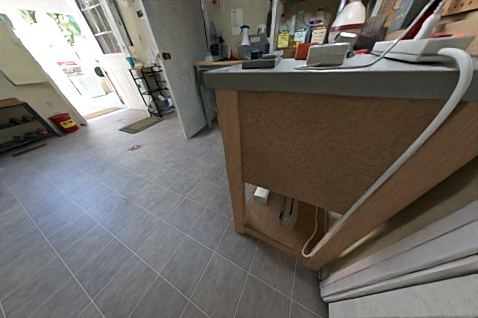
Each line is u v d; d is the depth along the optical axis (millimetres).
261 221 796
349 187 350
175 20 1369
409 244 295
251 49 1326
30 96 2063
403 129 238
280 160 399
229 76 296
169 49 1374
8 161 1733
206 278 716
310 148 335
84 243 891
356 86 215
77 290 708
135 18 2126
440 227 248
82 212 1077
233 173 526
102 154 1734
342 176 341
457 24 316
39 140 2171
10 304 681
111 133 2221
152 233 916
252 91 317
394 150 262
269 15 1377
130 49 2535
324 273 663
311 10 1284
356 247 496
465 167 250
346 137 285
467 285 220
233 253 798
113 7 2147
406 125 233
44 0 3510
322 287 638
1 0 3058
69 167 1556
